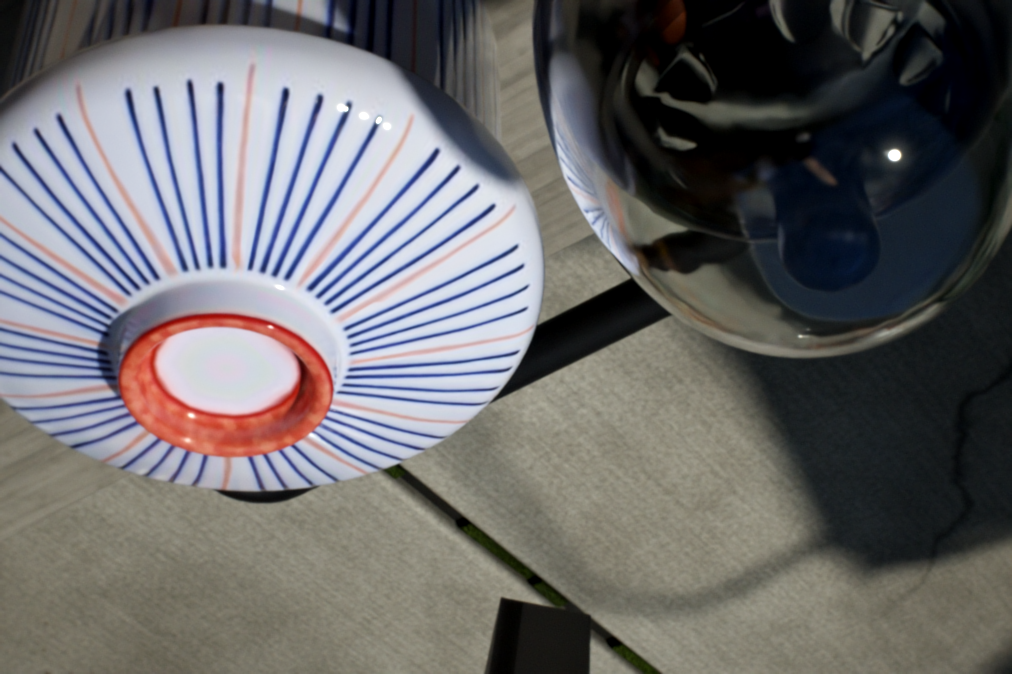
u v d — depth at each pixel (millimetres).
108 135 274
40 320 296
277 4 290
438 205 287
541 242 305
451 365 310
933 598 1504
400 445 327
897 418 1335
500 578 1457
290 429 302
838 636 1537
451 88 303
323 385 293
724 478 1377
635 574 1460
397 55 295
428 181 284
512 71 371
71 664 1532
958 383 1310
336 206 282
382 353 302
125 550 1418
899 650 1558
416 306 297
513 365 318
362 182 281
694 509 1403
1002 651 1569
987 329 1270
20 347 303
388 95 278
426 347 305
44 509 467
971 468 1381
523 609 137
